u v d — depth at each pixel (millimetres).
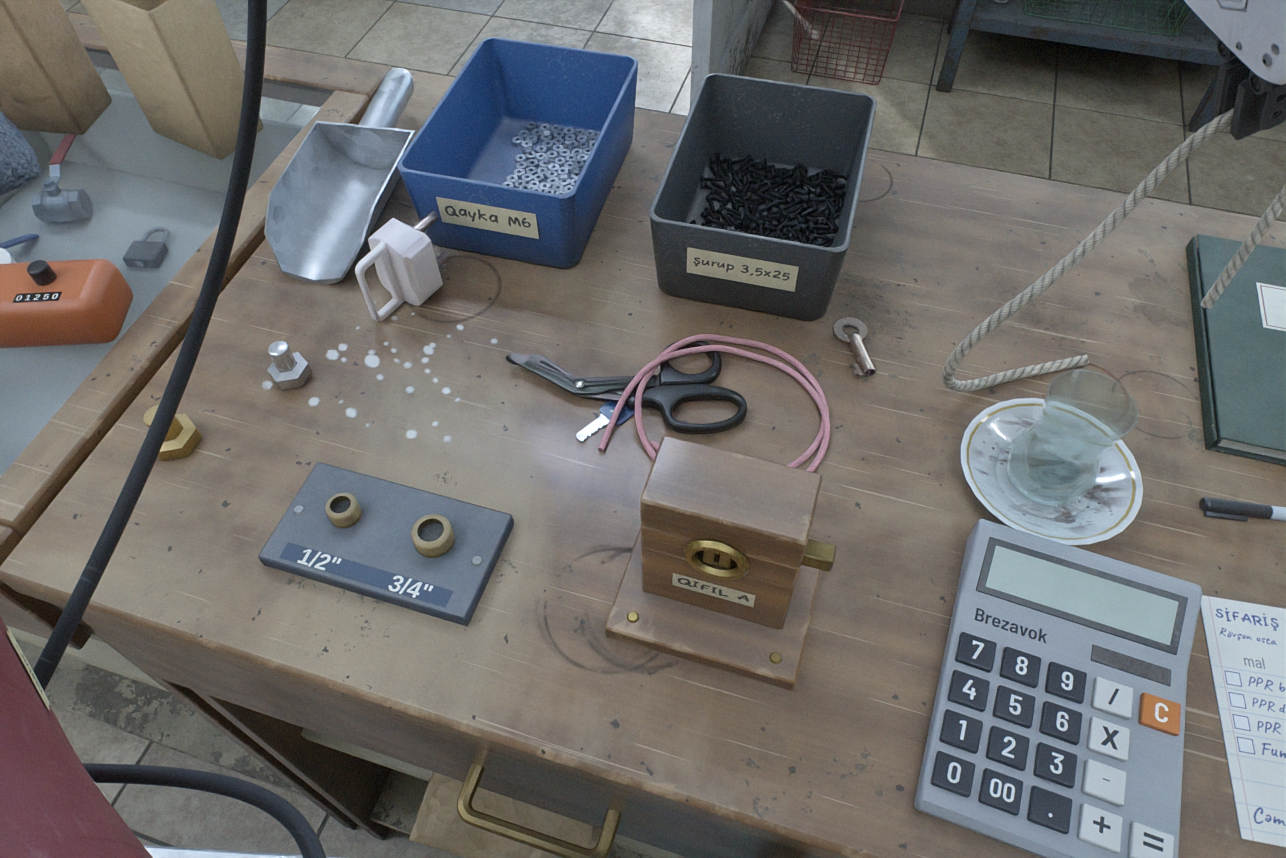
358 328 713
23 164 812
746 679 537
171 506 617
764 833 498
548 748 515
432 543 567
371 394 672
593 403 663
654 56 2570
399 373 684
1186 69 2480
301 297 734
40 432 657
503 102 852
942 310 712
